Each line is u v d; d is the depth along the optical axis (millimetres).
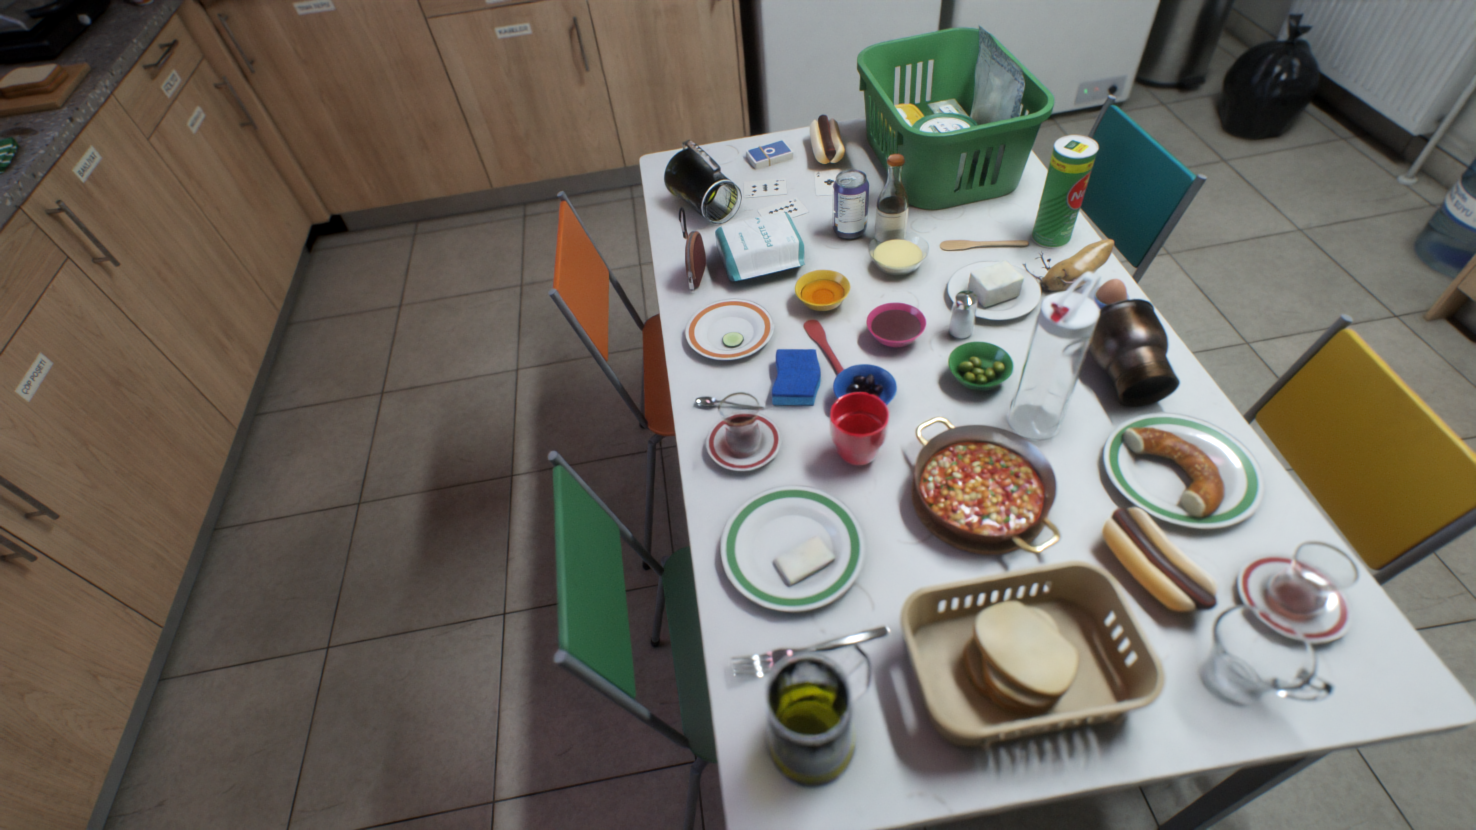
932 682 876
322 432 2272
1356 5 2558
